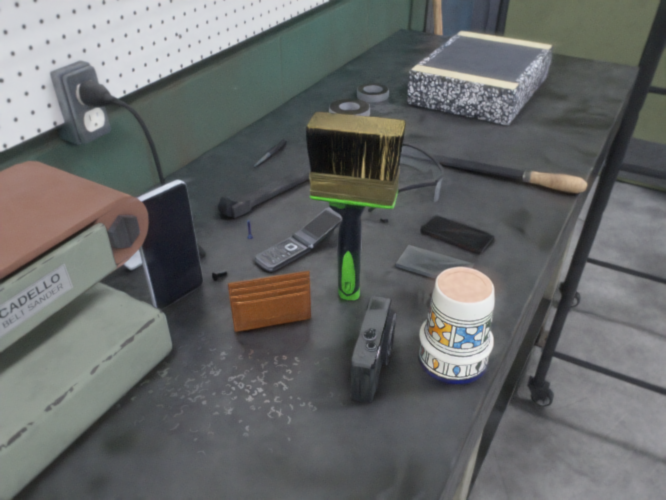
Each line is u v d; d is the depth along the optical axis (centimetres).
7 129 74.9
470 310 61.9
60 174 65.1
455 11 299.8
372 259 86.4
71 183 63.3
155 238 72.0
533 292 80.7
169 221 72.6
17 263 52.9
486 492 154.2
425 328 68.7
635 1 237.5
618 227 249.2
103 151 92.3
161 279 75.5
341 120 65.3
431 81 124.9
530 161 109.7
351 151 64.7
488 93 120.0
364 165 65.5
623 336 198.7
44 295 55.3
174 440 62.1
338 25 143.0
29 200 60.6
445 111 127.0
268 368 69.9
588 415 173.4
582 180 99.2
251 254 87.5
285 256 85.6
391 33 170.4
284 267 85.0
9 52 72.2
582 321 204.4
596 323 203.7
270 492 57.4
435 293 64.1
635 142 265.0
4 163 78.7
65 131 82.8
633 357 191.3
